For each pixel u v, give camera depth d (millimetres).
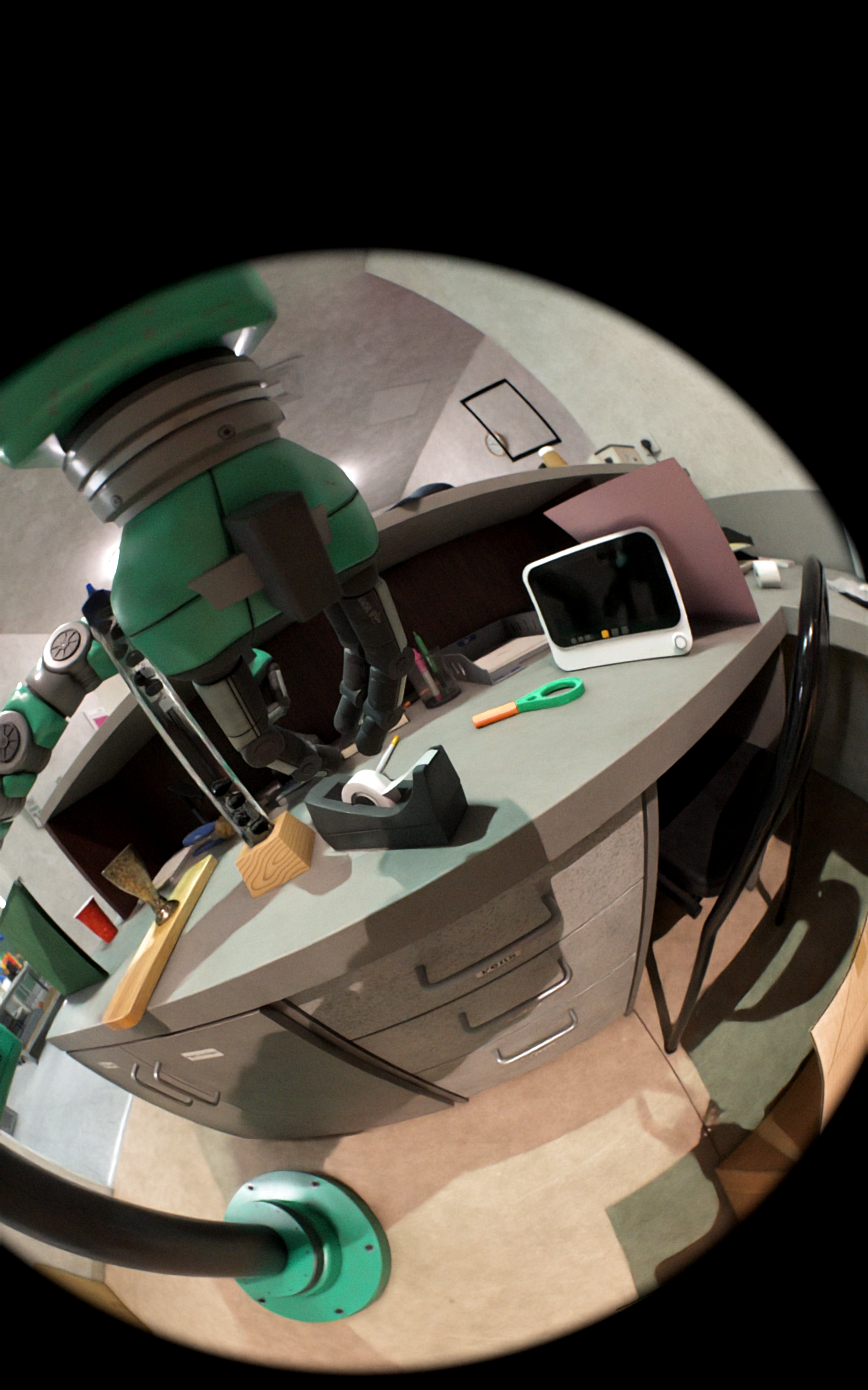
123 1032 304
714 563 139
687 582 206
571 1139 338
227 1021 286
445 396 1238
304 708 836
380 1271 177
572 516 231
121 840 786
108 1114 885
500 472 1826
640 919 319
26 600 1214
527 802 228
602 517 203
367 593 102
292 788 611
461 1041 378
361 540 78
